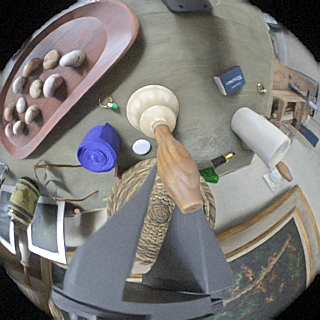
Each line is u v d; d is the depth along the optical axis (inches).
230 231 9.54
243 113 6.71
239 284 5.86
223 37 2.94
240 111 6.95
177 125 7.63
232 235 9.37
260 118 5.66
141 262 6.30
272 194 11.85
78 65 3.02
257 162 16.08
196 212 2.49
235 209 12.71
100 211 17.16
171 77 5.14
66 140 6.33
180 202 2.28
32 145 4.80
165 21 2.32
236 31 2.27
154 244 7.36
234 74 4.58
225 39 3.04
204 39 3.27
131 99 5.52
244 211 12.10
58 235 8.38
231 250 8.80
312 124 16.75
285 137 4.07
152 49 3.72
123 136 7.43
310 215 5.34
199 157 10.43
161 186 9.16
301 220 6.28
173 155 2.73
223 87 5.34
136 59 4.03
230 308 3.77
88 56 2.90
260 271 5.81
